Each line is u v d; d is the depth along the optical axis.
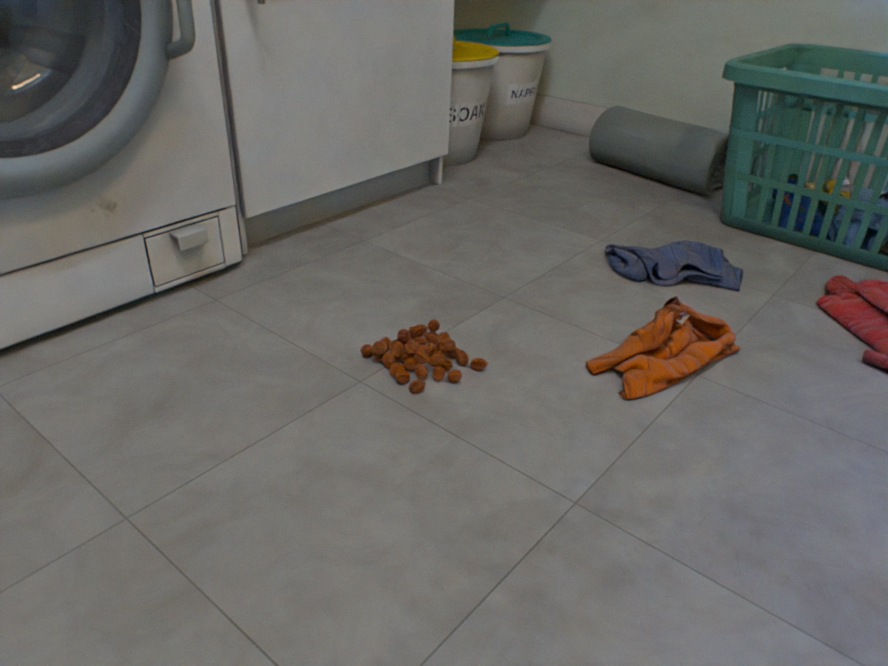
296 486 0.741
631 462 0.791
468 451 0.798
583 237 1.355
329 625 0.597
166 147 0.994
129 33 0.869
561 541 0.687
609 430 0.840
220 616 0.601
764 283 1.204
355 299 1.106
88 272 0.975
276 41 1.104
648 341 0.928
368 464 0.774
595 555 0.673
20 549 0.657
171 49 0.889
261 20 1.070
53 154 0.840
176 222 1.060
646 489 0.754
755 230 1.389
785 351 1.011
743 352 1.005
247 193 1.168
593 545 0.684
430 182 1.608
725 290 1.176
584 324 1.061
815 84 1.175
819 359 0.995
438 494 0.737
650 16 1.765
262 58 1.095
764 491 0.757
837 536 0.704
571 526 0.704
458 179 1.633
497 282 1.174
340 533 0.686
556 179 1.657
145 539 0.672
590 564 0.663
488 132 1.916
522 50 1.777
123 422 0.823
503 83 1.829
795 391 0.924
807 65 1.512
